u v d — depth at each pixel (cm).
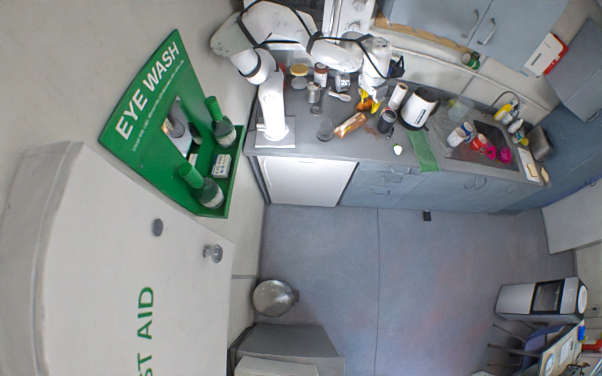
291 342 104.3
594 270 111.6
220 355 37.7
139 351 14.5
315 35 43.3
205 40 48.8
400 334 145.8
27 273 6.0
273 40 68.8
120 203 14.9
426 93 90.3
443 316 150.1
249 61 61.1
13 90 6.4
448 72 103.1
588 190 109.3
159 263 21.0
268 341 102.5
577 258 152.7
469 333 141.6
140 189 17.7
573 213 133.2
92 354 8.6
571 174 85.5
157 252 20.7
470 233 179.4
